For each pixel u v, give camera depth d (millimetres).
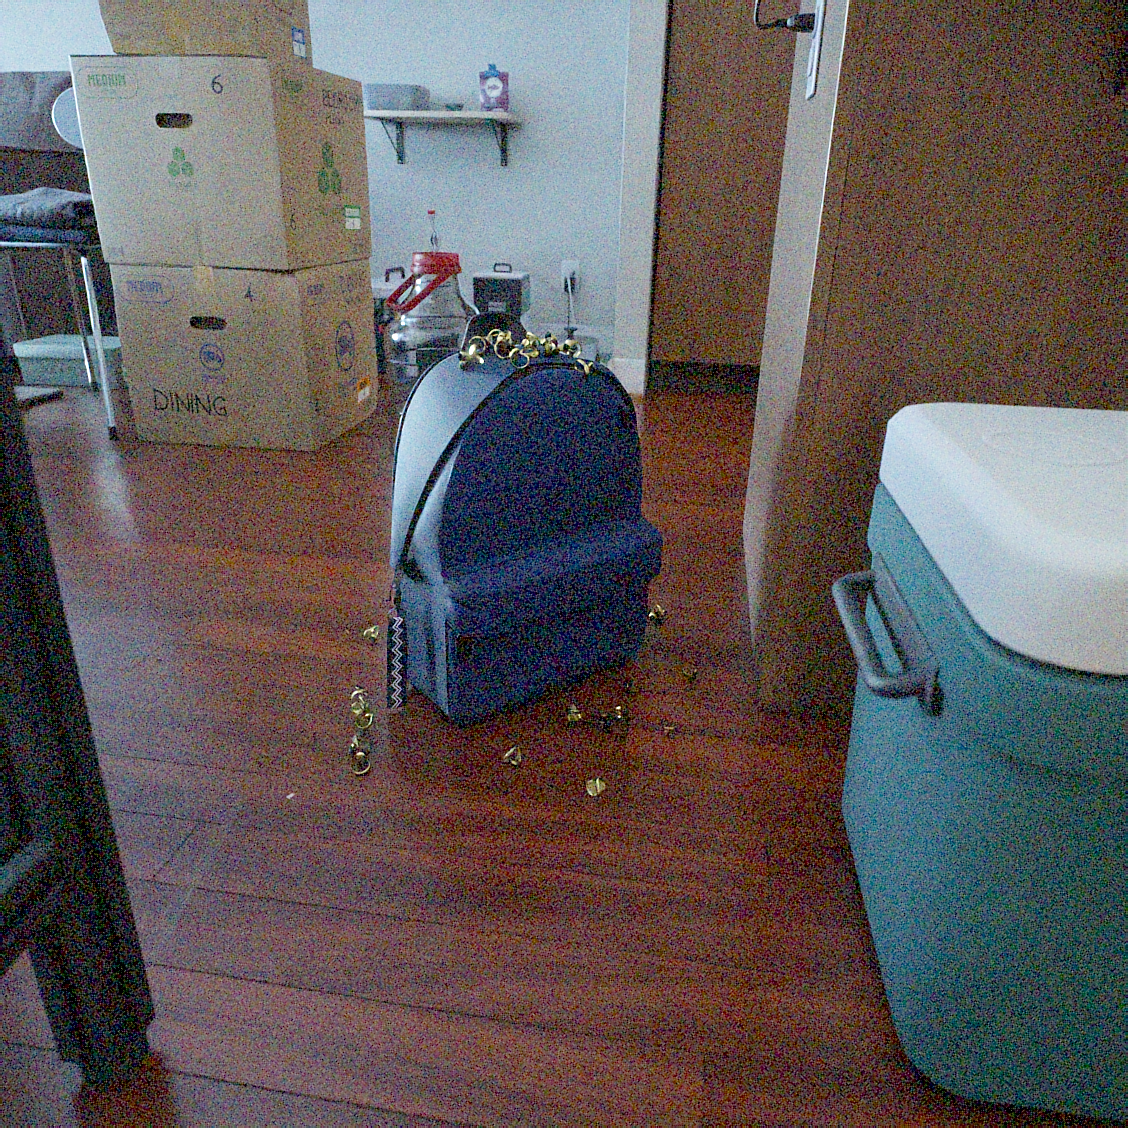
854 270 871
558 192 3196
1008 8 769
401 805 893
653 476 1963
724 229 2581
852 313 886
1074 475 554
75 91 1854
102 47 3259
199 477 1879
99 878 566
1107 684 454
